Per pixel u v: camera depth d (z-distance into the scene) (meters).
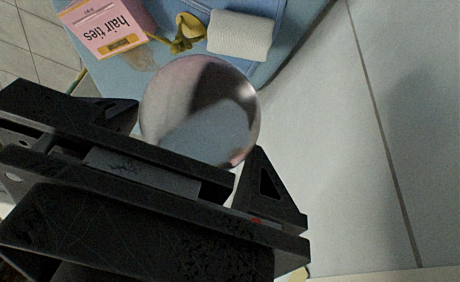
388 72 0.213
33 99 0.086
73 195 0.075
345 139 0.233
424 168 0.157
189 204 0.082
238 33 0.323
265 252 0.084
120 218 0.076
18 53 1.588
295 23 0.355
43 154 0.076
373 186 0.187
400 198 0.164
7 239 0.064
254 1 0.336
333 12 0.346
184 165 0.090
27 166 0.072
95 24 0.355
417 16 0.206
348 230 0.194
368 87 0.229
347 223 0.197
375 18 0.255
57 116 0.085
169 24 0.381
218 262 0.077
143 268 0.070
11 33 1.472
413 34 0.203
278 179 0.136
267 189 0.138
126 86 0.507
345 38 0.294
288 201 0.128
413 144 0.169
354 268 0.177
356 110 0.233
